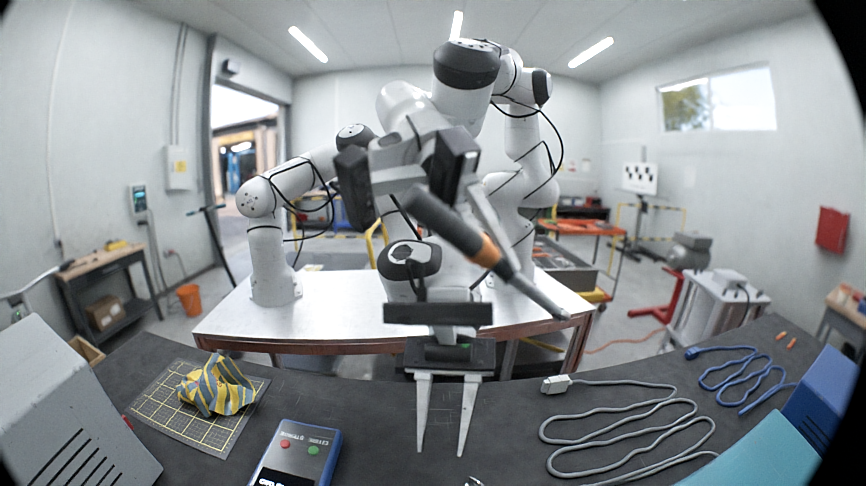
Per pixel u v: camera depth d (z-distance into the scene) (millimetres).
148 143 2097
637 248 3920
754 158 1463
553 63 4273
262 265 734
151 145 2149
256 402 419
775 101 921
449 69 327
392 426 403
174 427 301
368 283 950
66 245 1136
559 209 5122
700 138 2374
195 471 236
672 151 3038
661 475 197
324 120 5503
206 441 300
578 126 5178
